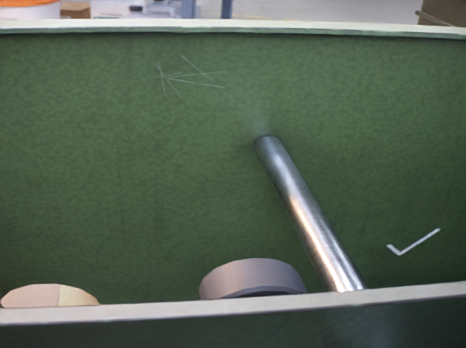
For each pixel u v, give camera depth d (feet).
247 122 1.932
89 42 1.672
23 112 1.790
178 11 7.459
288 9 13.750
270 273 0.849
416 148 2.106
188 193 2.094
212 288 0.855
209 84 1.820
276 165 1.788
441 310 0.827
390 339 0.858
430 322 0.844
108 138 1.897
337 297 0.801
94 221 2.119
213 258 2.331
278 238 2.307
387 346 0.870
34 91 1.749
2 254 2.164
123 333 0.756
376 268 2.519
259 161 2.045
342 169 2.121
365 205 2.257
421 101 1.972
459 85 1.950
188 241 2.250
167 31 1.653
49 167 1.938
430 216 2.353
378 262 2.494
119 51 1.705
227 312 0.763
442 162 2.169
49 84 1.741
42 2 7.009
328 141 2.029
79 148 1.906
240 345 0.810
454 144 2.119
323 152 2.058
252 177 2.087
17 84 1.725
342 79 1.874
